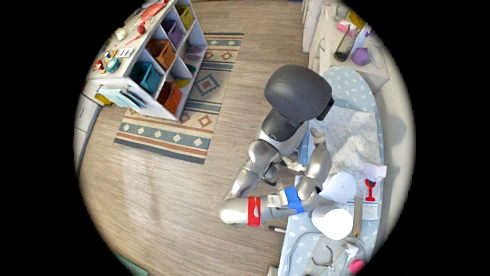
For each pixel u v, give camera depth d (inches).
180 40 58.92
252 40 81.58
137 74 52.29
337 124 25.75
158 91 52.64
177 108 68.81
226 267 51.69
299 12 85.14
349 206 21.79
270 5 90.17
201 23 92.42
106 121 79.05
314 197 12.36
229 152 64.35
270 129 17.82
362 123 25.21
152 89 50.56
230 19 89.86
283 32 80.89
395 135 26.30
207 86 75.58
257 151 17.18
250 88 72.25
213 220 57.26
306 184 13.07
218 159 64.06
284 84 11.27
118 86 45.30
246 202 14.08
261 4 91.52
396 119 26.42
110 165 70.21
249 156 17.57
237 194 15.42
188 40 76.66
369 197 21.31
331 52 32.33
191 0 101.35
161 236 57.55
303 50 73.91
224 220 13.90
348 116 25.79
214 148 65.71
